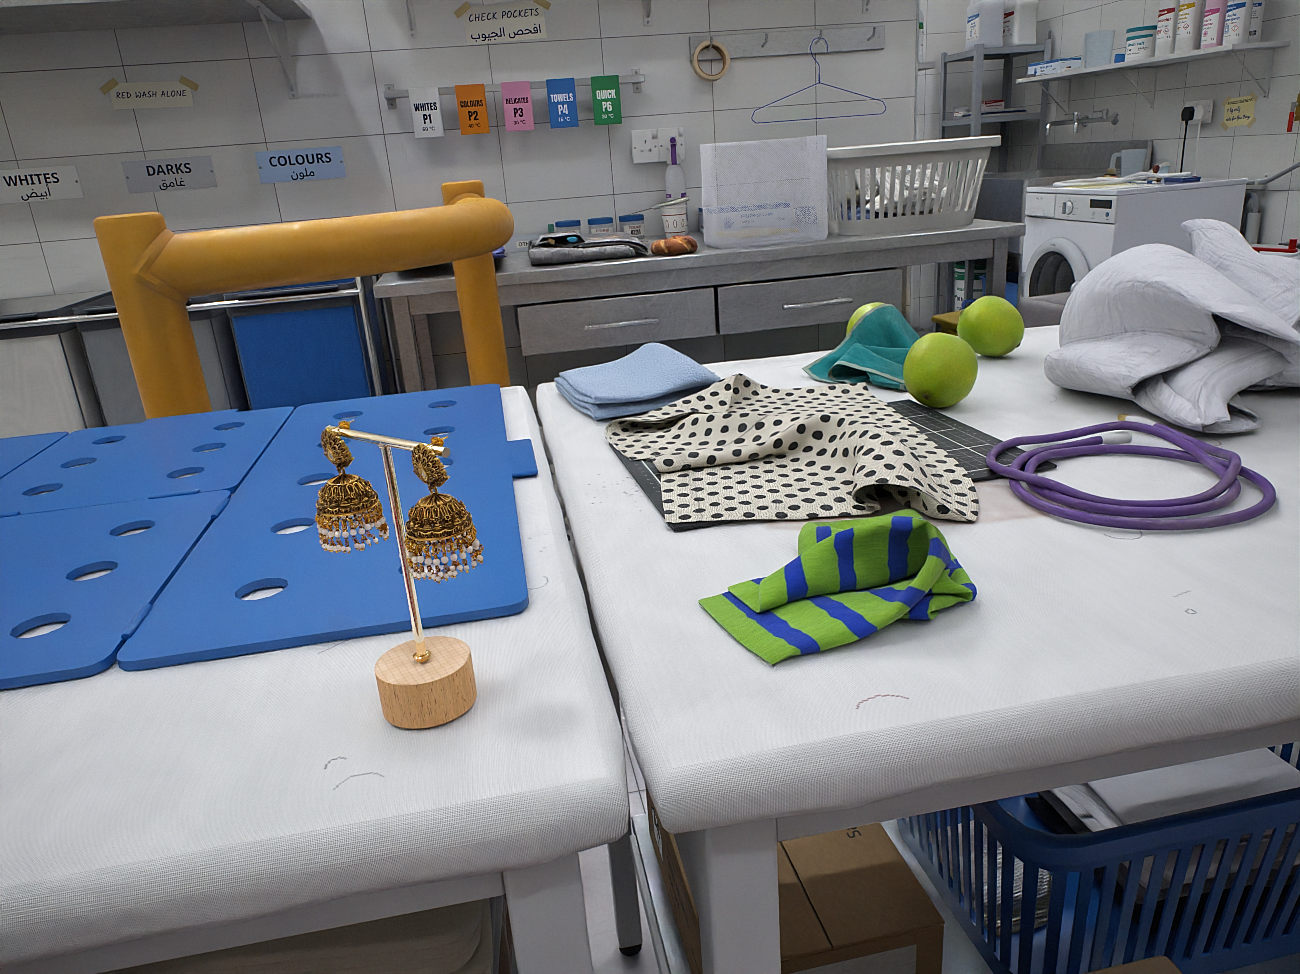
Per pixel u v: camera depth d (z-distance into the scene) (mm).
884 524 495
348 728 436
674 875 1065
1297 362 739
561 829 379
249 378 2140
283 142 2394
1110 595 504
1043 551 561
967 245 2183
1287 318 758
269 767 411
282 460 842
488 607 529
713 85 2541
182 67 2300
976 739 405
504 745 413
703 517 638
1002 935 960
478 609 528
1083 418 809
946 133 5098
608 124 2464
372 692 465
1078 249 3650
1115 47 4211
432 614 526
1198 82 3765
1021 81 4549
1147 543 561
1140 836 841
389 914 414
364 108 2403
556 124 2439
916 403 877
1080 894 881
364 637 520
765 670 456
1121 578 522
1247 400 823
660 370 960
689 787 388
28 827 385
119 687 487
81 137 2309
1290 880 1037
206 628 530
